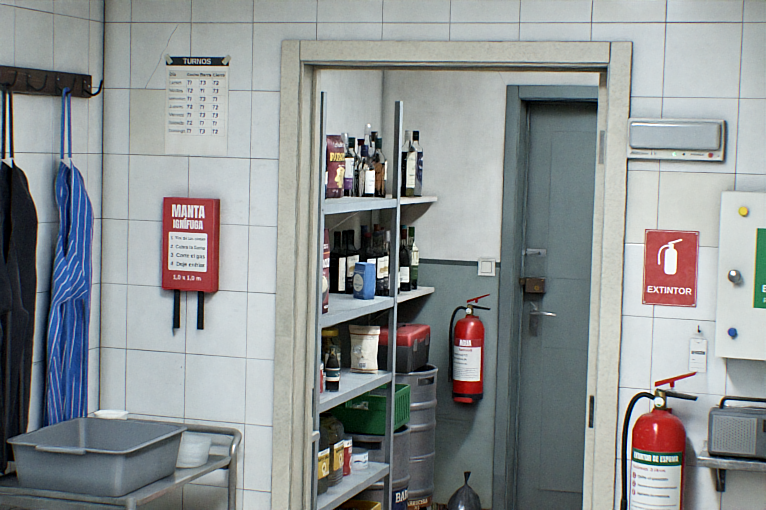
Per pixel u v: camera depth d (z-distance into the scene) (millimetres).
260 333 4490
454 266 7142
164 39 4530
